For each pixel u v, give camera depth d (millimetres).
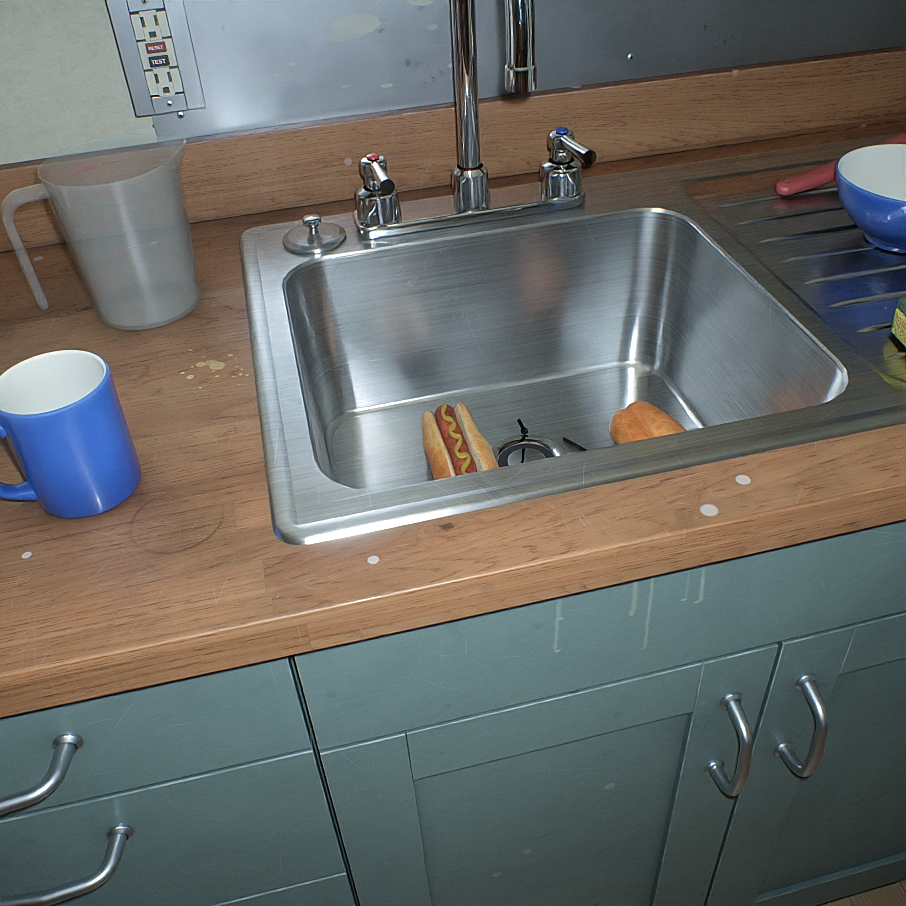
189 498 653
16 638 559
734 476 641
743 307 872
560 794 854
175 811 713
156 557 608
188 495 656
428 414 962
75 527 635
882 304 816
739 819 961
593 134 1063
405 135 1011
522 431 991
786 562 699
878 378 718
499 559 591
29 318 869
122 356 807
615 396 1041
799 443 664
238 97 961
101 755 650
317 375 984
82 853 720
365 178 937
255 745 684
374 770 742
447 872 897
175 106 909
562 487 637
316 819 768
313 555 602
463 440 927
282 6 916
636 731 816
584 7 987
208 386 763
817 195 999
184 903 803
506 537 606
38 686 549
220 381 768
